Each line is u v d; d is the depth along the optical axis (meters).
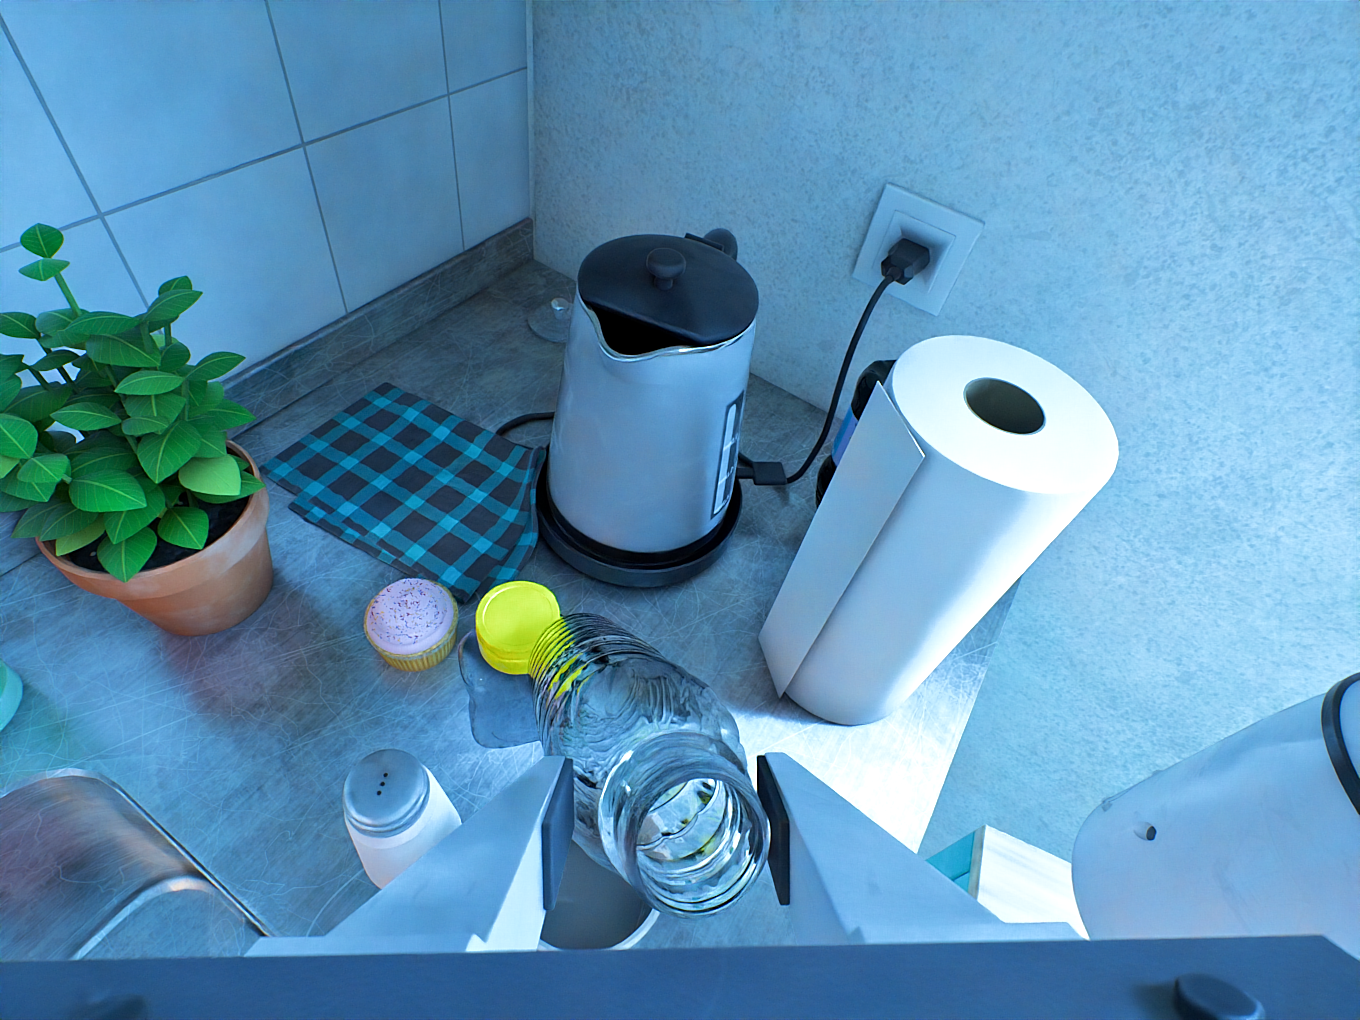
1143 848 0.320
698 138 0.645
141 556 0.397
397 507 0.572
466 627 0.519
